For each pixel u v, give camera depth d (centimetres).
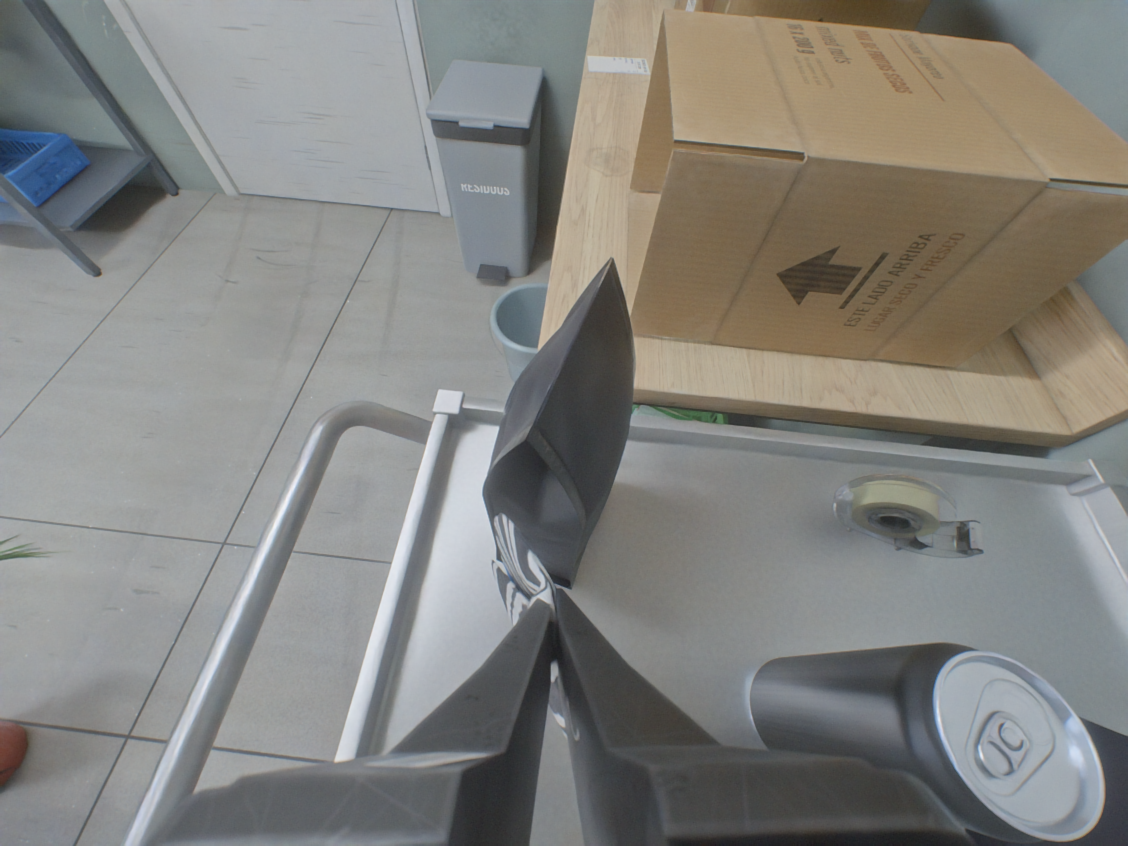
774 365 49.2
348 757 26.0
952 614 34.1
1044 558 36.8
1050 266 37.7
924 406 47.1
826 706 21.9
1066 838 14.5
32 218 145.0
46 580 110.6
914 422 47.0
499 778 5.7
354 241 184.1
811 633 33.0
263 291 166.7
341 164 180.8
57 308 158.0
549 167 173.1
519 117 124.7
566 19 133.8
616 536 36.2
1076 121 37.3
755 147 32.6
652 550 35.8
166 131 175.7
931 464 39.6
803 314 45.1
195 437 133.4
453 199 149.0
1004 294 40.5
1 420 133.6
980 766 15.9
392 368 150.3
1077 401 45.8
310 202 196.9
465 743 6.1
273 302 164.0
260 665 103.1
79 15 144.8
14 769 90.4
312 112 164.5
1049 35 54.4
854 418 47.5
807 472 40.1
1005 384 49.2
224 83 158.8
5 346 148.2
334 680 102.2
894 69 41.3
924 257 38.3
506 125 126.0
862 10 53.8
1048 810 15.2
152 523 119.3
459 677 30.5
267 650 104.8
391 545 119.0
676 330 49.0
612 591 34.0
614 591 34.0
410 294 169.2
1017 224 34.9
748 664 31.7
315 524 121.1
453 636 31.8
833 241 37.9
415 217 194.3
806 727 23.4
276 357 150.6
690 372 48.1
